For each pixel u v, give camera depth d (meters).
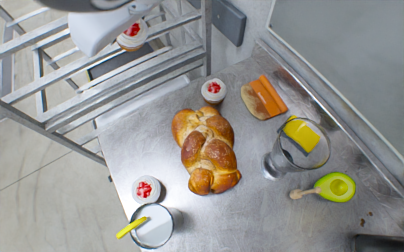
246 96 0.508
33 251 1.075
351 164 0.407
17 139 1.457
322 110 0.420
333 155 0.433
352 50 0.297
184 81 1.184
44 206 1.207
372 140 0.354
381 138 0.320
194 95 0.523
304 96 0.455
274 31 0.445
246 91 0.515
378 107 0.301
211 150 0.379
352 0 0.257
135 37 0.317
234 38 0.608
